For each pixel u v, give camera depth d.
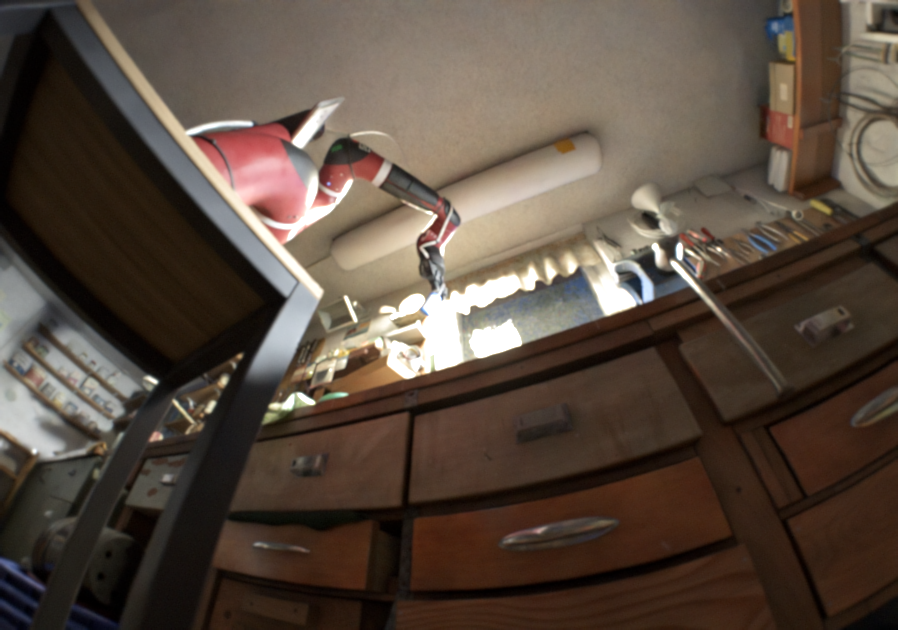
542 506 0.332
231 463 0.167
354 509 0.414
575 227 1.762
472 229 1.796
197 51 1.100
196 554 0.122
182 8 0.955
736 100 1.227
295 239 1.820
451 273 1.959
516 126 1.431
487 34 1.170
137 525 0.642
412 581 0.319
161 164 0.189
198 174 0.218
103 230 0.246
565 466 0.353
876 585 0.116
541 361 0.474
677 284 0.461
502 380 0.480
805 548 0.181
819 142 0.972
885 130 0.673
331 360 1.528
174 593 0.102
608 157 1.496
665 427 0.330
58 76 0.148
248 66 1.190
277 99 1.311
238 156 0.373
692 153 1.434
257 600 0.342
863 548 0.145
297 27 1.110
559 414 0.385
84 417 2.045
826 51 0.727
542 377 0.473
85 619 0.277
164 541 0.115
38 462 1.566
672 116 1.328
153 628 0.084
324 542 0.371
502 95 1.342
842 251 0.335
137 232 0.251
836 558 0.157
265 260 0.262
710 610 0.171
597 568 0.260
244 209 0.255
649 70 1.207
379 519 0.416
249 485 0.524
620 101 1.315
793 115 0.958
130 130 0.170
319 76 1.264
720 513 0.241
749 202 1.267
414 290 1.978
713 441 0.306
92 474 0.944
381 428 0.507
